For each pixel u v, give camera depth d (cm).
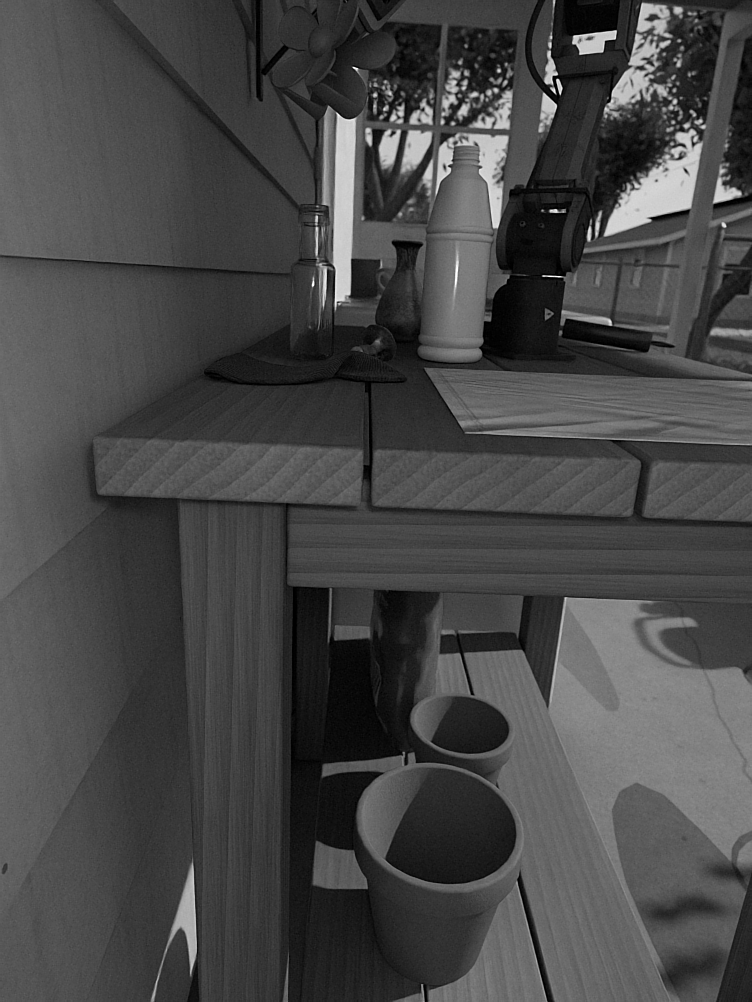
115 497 45.1
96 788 45.9
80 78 38.7
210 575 38.9
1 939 34.1
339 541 39.5
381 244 292.3
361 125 277.8
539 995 63.2
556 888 74.6
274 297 124.9
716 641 184.9
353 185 284.6
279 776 43.3
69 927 41.6
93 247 39.9
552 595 40.6
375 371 55.5
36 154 33.2
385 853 69.8
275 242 120.3
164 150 54.6
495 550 39.7
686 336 400.2
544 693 127.2
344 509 38.9
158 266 55.6
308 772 129.0
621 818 121.4
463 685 111.3
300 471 32.8
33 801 35.5
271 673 40.9
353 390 49.2
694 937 99.7
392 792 69.8
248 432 34.7
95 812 45.7
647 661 173.3
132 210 46.7
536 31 269.7
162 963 65.3
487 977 64.7
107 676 45.6
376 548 39.7
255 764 42.9
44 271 35.9
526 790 88.8
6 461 31.7
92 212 39.9
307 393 47.0
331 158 285.3
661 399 50.5
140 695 54.9
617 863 111.9
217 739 42.3
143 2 47.0
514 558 39.9
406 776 70.5
